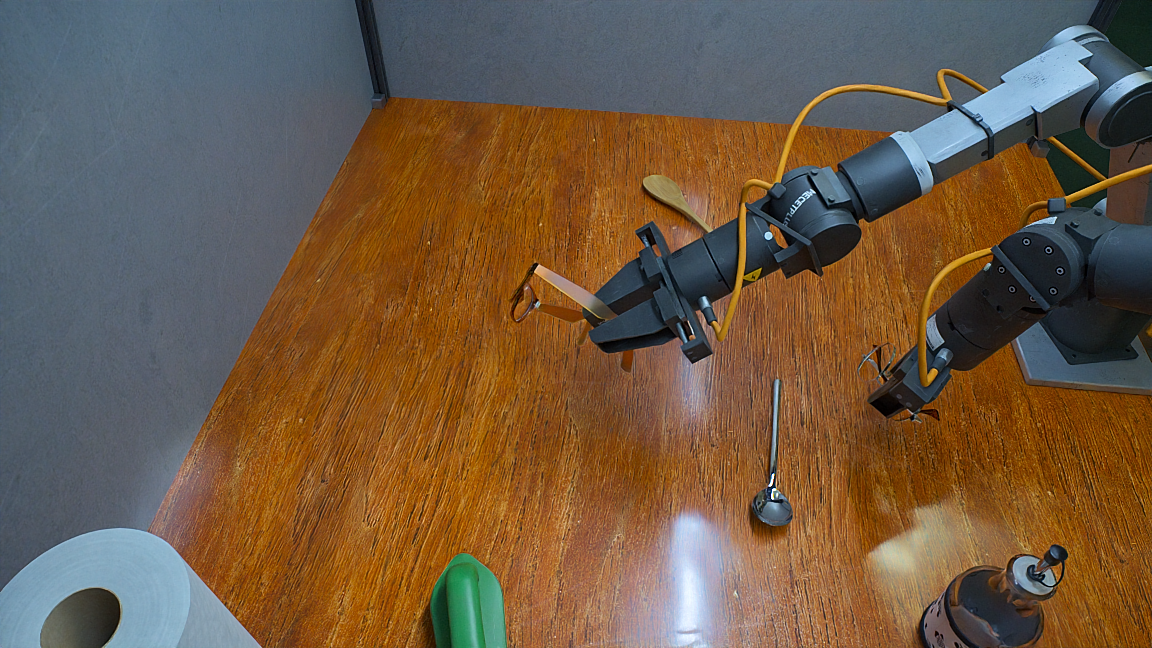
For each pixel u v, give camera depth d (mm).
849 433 798
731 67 1136
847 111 1168
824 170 630
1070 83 569
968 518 731
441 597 637
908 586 685
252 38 827
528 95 1211
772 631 657
